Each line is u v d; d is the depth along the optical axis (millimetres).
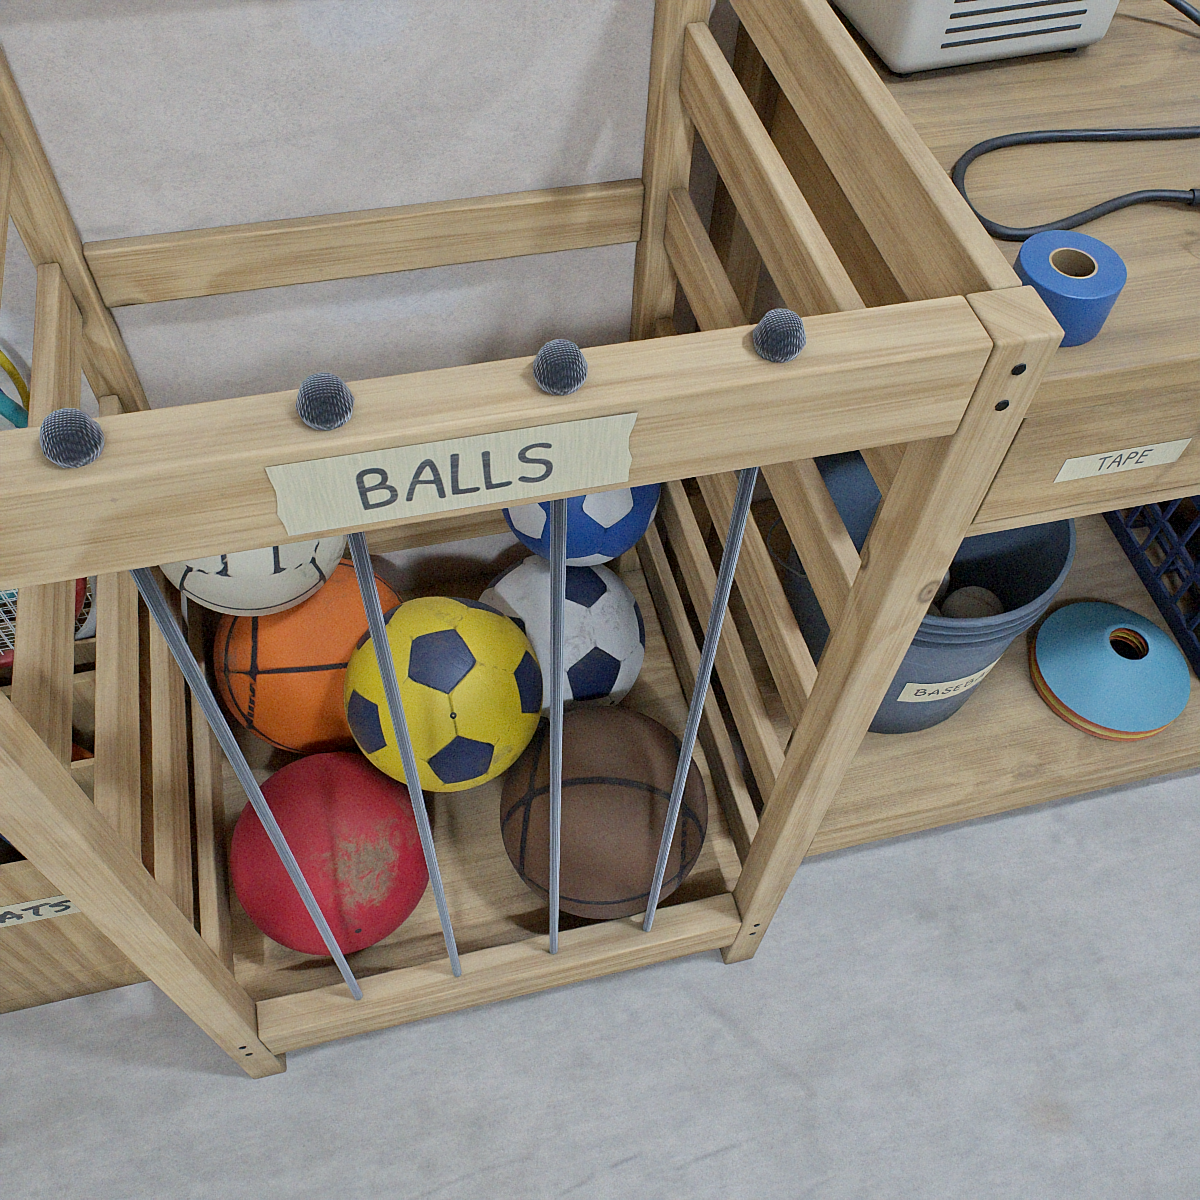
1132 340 682
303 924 1108
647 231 1098
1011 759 1344
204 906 1129
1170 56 876
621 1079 1269
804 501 854
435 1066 1269
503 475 517
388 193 1038
